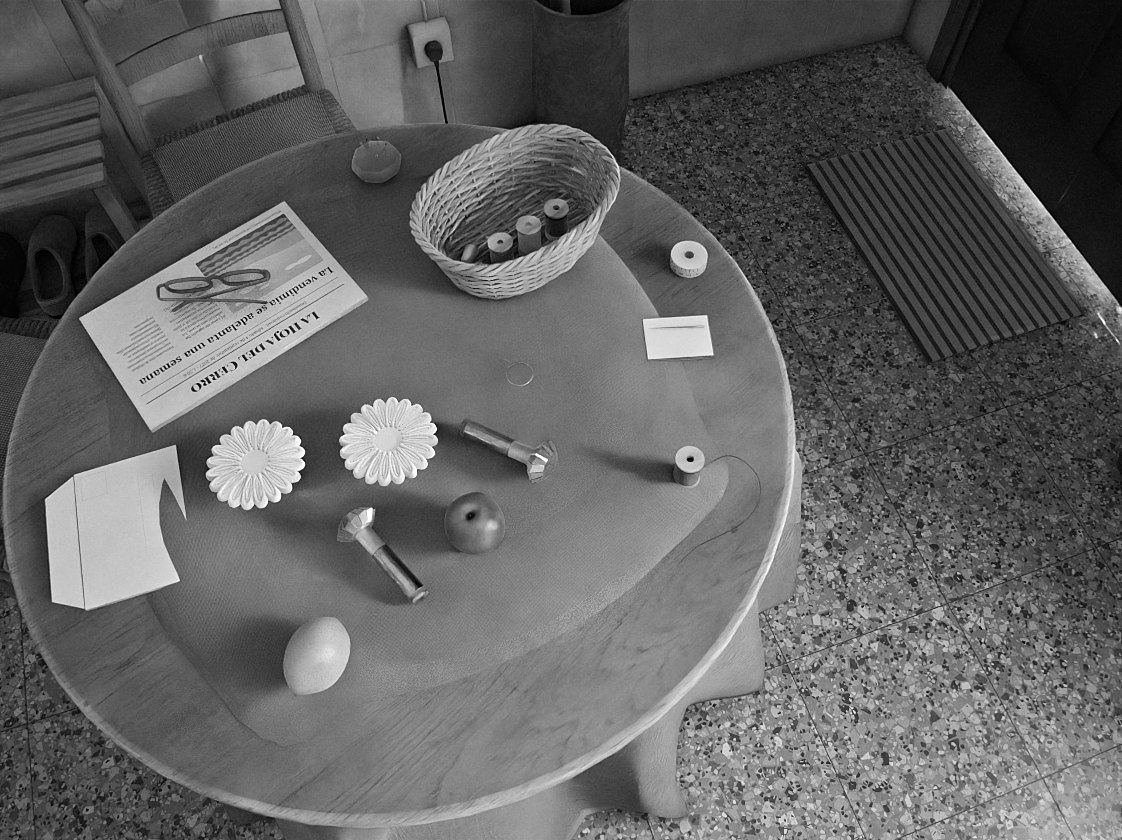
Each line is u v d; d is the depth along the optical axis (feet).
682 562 3.097
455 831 3.823
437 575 3.062
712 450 3.296
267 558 3.105
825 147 7.359
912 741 5.113
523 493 3.218
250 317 3.561
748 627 3.899
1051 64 6.470
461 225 3.765
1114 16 5.820
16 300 6.252
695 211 7.041
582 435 3.325
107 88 5.032
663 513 3.140
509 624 2.967
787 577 4.986
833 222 6.972
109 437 3.362
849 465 5.965
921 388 6.242
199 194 3.946
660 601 3.032
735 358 3.493
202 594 3.021
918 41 7.836
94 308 3.655
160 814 4.974
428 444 3.165
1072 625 5.419
